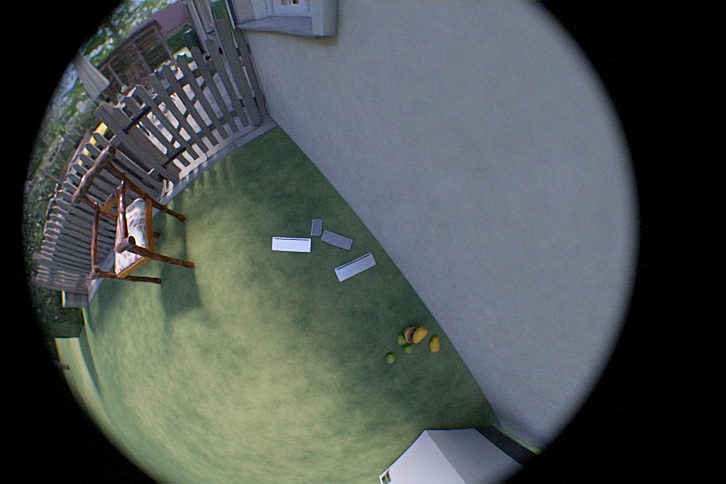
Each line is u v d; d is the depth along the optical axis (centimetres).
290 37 45.8
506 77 12.4
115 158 71.6
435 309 87.6
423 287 88.0
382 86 36.9
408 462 43.6
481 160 27.4
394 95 36.2
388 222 84.3
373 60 32.2
